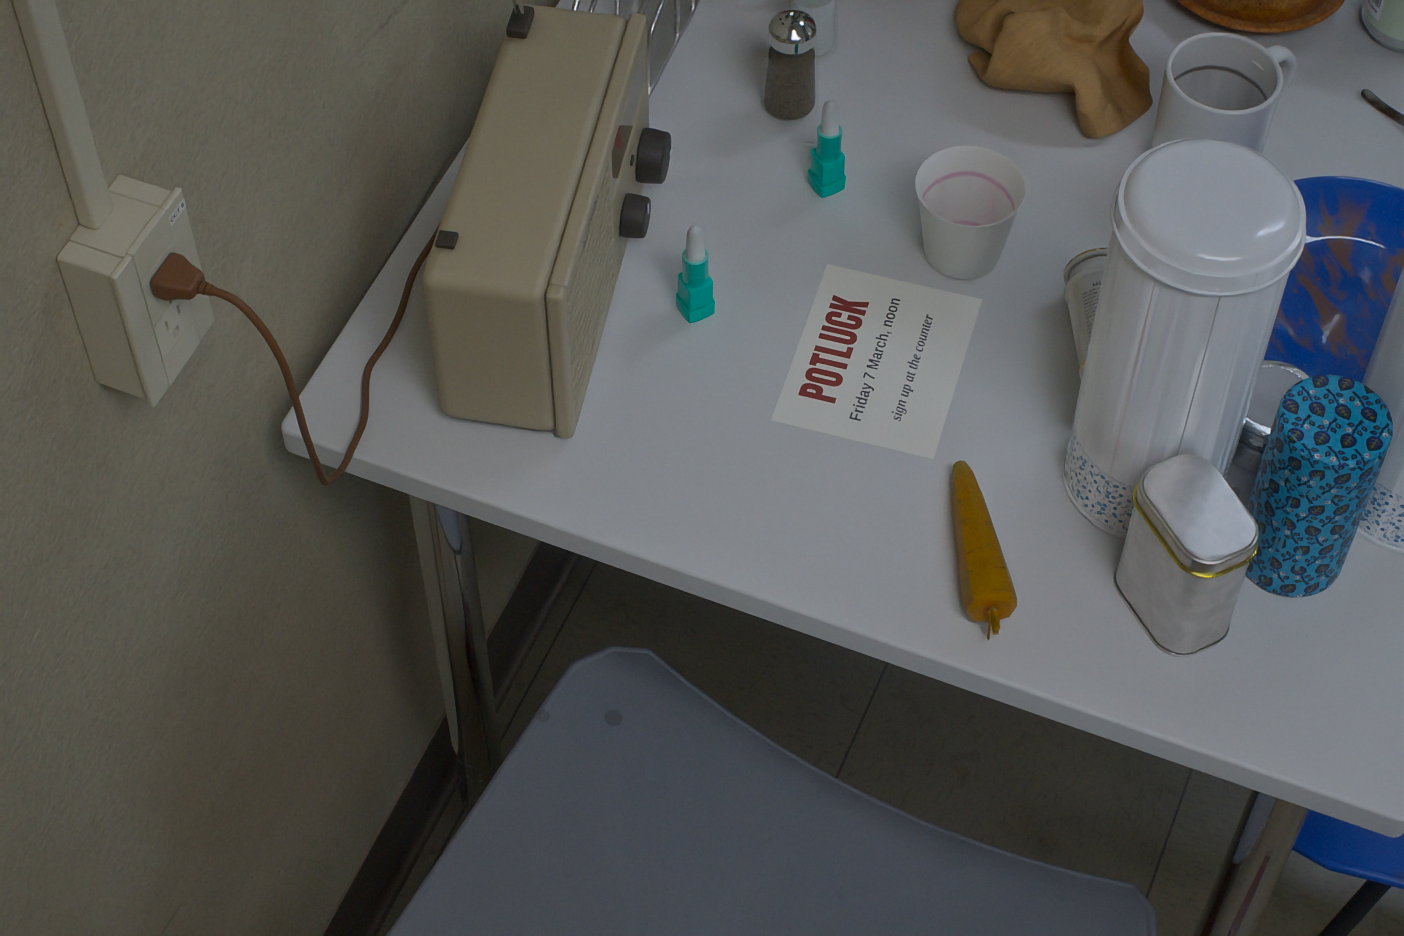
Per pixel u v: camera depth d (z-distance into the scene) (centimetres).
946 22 178.2
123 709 153.0
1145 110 172.6
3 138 117.8
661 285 163.4
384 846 213.1
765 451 155.3
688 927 167.3
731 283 163.5
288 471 166.1
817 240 165.7
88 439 136.8
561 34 156.3
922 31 177.7
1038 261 164.6
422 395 158.1
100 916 159.9
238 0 136.4
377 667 196.9
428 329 161.3
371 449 155.5
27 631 137.2
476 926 165.9
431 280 144.7
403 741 209.6
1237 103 168.1
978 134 171.5
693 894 168.6
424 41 163.7
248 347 153.3
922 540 151.3
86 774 150.8
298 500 169.5
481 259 145.1
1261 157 133.9
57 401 131.9
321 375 159.1
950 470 154.4
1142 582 145.2
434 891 166.6
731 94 173.9
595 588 237.4
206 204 141.1
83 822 152.7
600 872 169.0
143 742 157.6
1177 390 138.4
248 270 149.5
